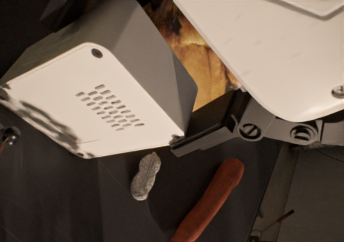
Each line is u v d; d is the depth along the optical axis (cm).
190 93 15.7
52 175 18.4
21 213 16.6
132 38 12.5
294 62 8.7
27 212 16.9
